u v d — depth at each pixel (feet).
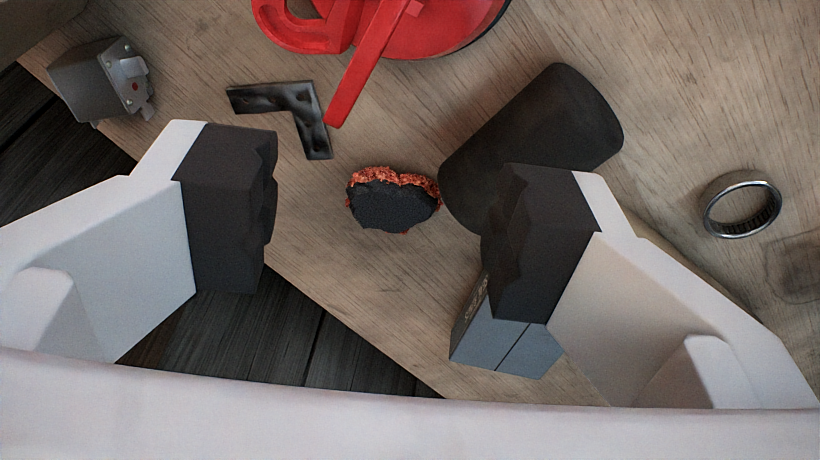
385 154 1.120
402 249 1.344
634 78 0.895
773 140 0.930
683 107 0.918
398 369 2.283
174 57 1.002
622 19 0.818
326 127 1.088
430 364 1.770
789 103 0.865
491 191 0.910
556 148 0.815
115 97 0.980
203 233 0.197
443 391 1.910
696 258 1.207
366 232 1.316
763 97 0.868
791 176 0.982
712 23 0.790
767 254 1.157
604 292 0.199
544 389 1.796
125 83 0.984
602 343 0.205
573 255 0.207
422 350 1.707
